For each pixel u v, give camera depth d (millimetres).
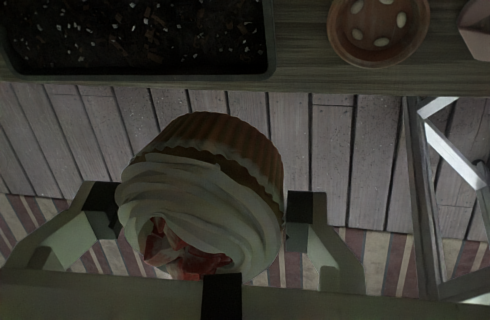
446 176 1554
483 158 1478
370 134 1517
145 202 157
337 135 1551
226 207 148
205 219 145
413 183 1071
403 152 1533
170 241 158
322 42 451
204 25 423
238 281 131
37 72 495
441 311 121
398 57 426
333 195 1726
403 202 1669
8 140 1963
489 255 1725
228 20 414
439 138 1311
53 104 1763
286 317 122
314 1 428
